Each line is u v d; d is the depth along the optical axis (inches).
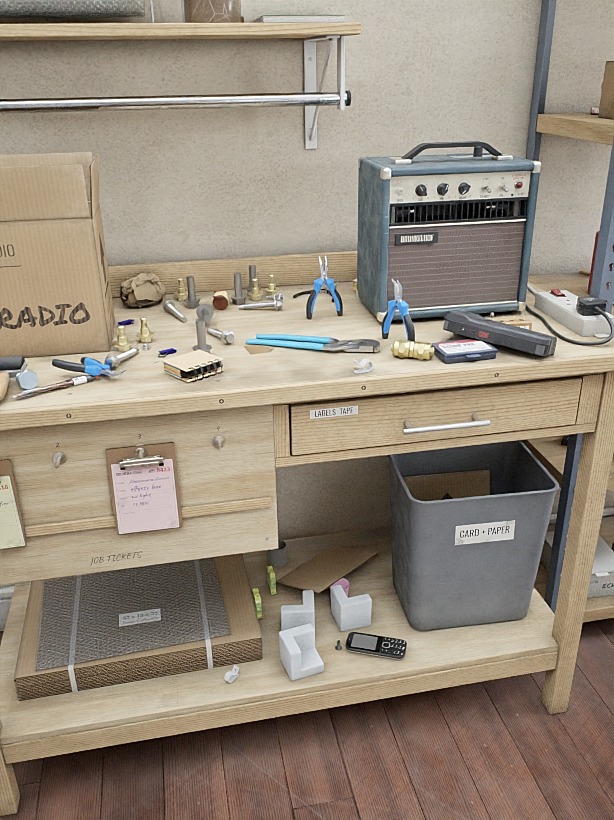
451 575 63.95
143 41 59.44
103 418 45.98
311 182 66.70
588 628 78.13
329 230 68.84
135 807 60.04
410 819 58.79
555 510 88.34
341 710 68.71
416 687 63.27
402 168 53.24
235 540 53.37
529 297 64.54
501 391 52.55
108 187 63.41
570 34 65.96
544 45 63.83
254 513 52.75
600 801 60.00
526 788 61.16
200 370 48.92
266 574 74.39
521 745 64.97
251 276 65.39
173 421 48.56
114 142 62.06
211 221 66.33
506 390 52.60
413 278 57.21
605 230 57.73
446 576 63.91
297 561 76.26
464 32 64.08
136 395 46.64
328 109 64.43
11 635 66.92
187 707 59.23
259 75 62.19
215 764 63.61
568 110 68.75
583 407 54.76
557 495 87.45
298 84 63.10
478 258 57.62
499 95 66.90
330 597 70.54
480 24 64.08
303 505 80.80
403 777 62.23
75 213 49.35
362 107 64.93
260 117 63.57
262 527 53.38
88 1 51.13
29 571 50.99
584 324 54.92
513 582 65.45
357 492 81.53
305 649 63.34
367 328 57.66
